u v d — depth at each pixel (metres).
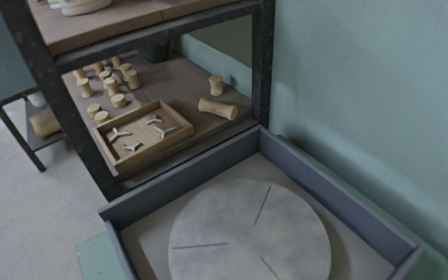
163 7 0.428
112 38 0.401
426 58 0.314
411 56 0.330
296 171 0.497
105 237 0.463
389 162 0.434
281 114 0.641
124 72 0.854
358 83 0.424
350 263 0.386
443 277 0.346
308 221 0.405
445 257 0.395
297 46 0.503
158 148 0.583
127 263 0.375
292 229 0.398
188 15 0.454
